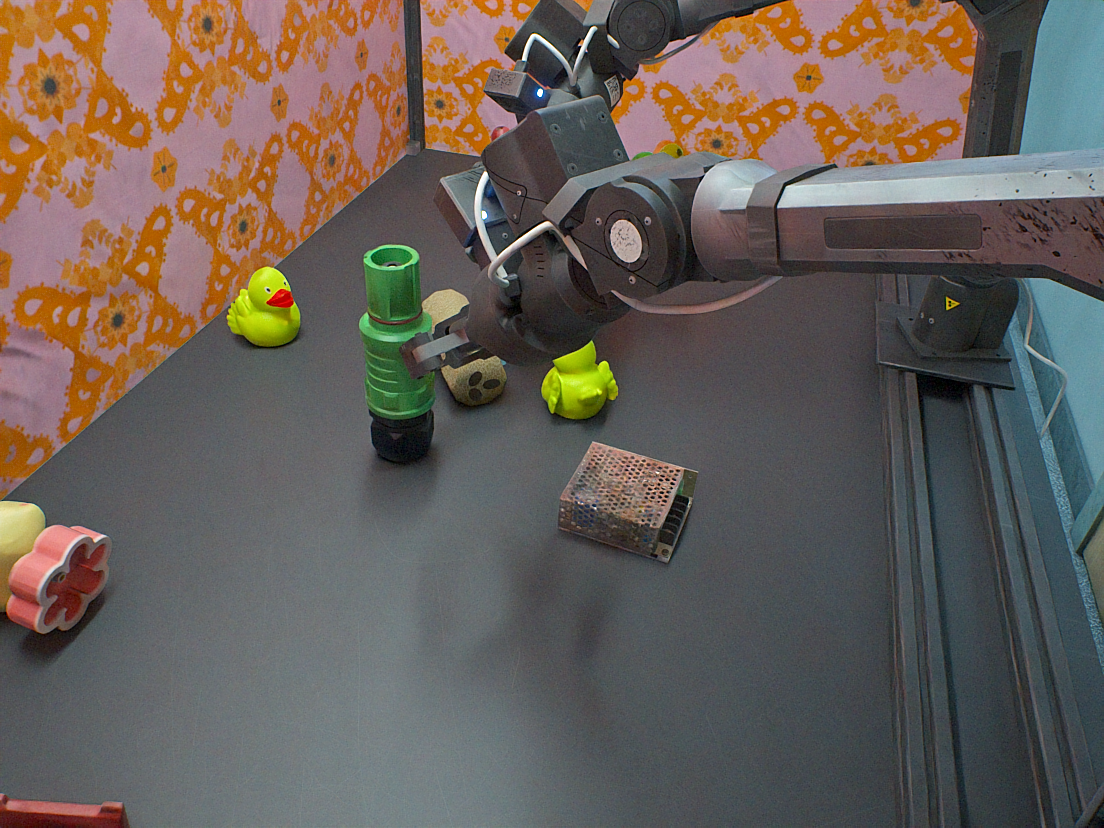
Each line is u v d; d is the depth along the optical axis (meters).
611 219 0.419
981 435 0.841
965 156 0.847
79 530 0.642
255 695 0.608
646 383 0.934
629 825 0.547
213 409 0.863
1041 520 0.794
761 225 0.365
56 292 0.762
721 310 1.066
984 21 0.737
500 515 0.762
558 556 0.727
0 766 0.558
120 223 0.821
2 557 0.607
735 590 0.706
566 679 0.631
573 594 0.695
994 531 0.758
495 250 0.555
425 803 0.552
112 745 0.573
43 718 0.587
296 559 0.711
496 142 0.474
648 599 0.694
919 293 1.124
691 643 0.662
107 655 0.629
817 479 0.821
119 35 0.773
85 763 0.562
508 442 0.843
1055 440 2.140
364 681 0.621
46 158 0.723
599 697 0.620
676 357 0.977
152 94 0.828
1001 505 0.758
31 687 0.605
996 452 0.817
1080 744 0.573
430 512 0.761
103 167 0.786
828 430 0.882
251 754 0.573
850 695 0.631
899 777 0.569
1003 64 0.769
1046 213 0.281
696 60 1.252
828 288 1.123
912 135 1.230
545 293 0.490
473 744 0.586
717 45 1.233
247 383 0.900
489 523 0.754
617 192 0.409
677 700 0.621
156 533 0.726
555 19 0.798
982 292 0.891
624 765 0.579
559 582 0.704
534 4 1.270
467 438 0.845
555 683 0.627
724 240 0.384
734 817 0.554
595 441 0.851
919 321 0.947
